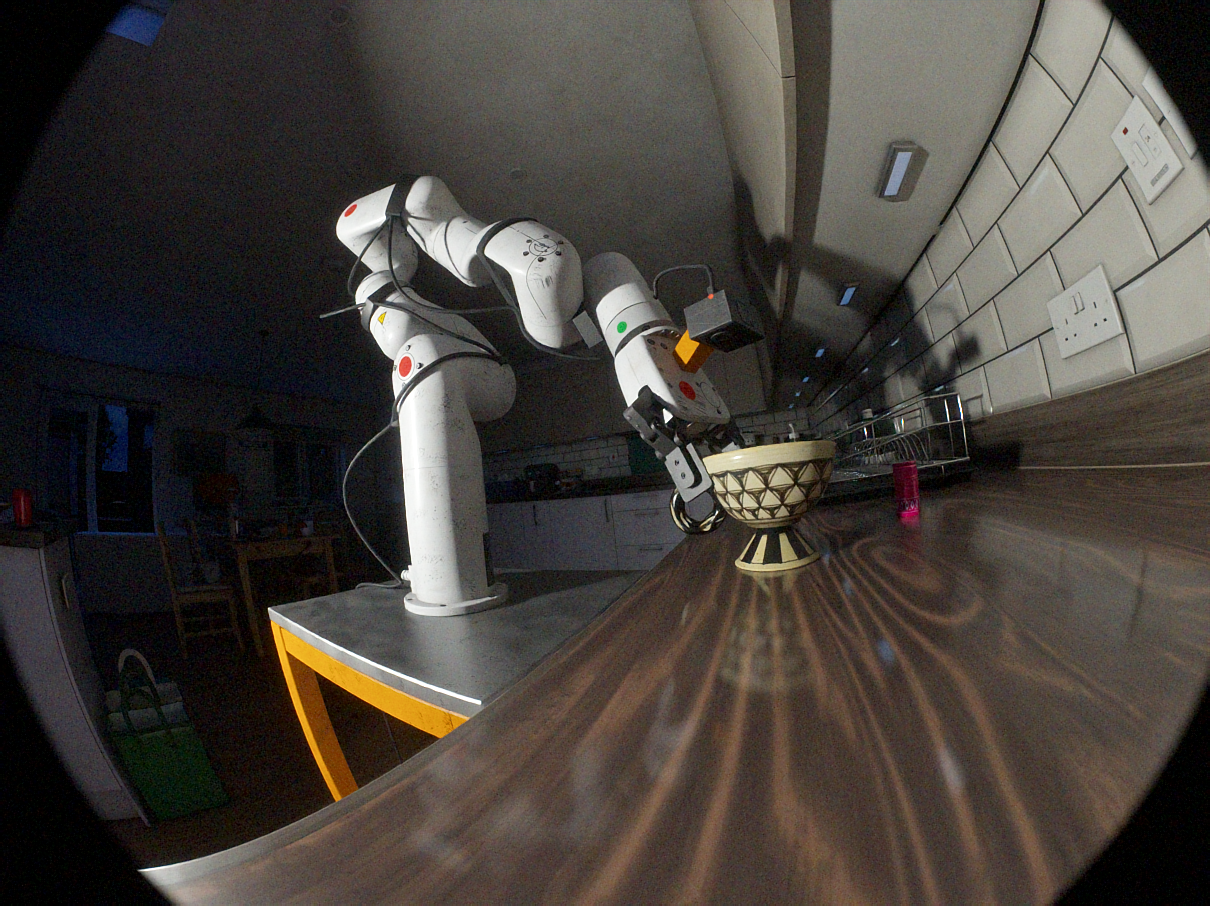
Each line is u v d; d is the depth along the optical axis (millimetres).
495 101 1104
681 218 2027
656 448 319
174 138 535
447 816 61
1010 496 284
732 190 1779
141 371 2011
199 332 1963
